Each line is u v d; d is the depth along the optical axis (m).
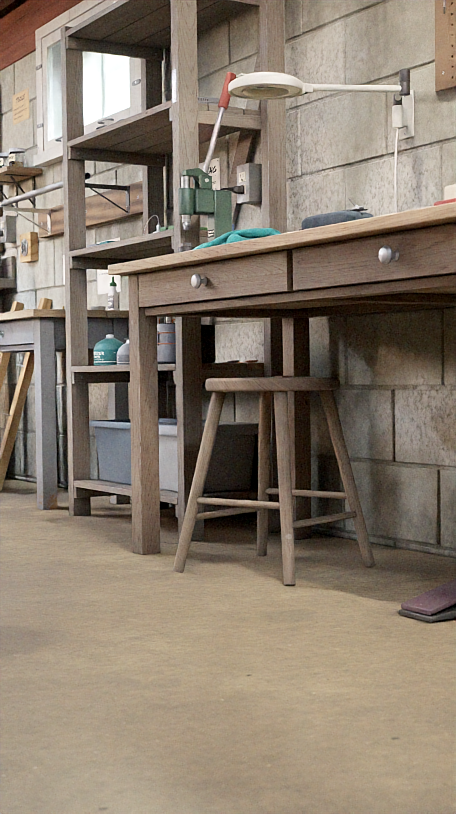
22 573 3.000
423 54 3.175
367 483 3.427
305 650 2.134
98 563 3.141
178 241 3.510
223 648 2.158
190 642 2.209
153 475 3.286
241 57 3.915
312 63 3.590
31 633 2.304
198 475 2.965
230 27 3.965
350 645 2.168
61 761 1.541
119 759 1.546
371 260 2.408
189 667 2.022
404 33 3.237
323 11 3.537
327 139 3.539
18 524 3.980
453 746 1.581
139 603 2.589
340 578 2.866
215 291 2.914
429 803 1.375
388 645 2.164
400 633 2.261
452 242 2.209
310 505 3.548
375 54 3.343
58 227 5.073
